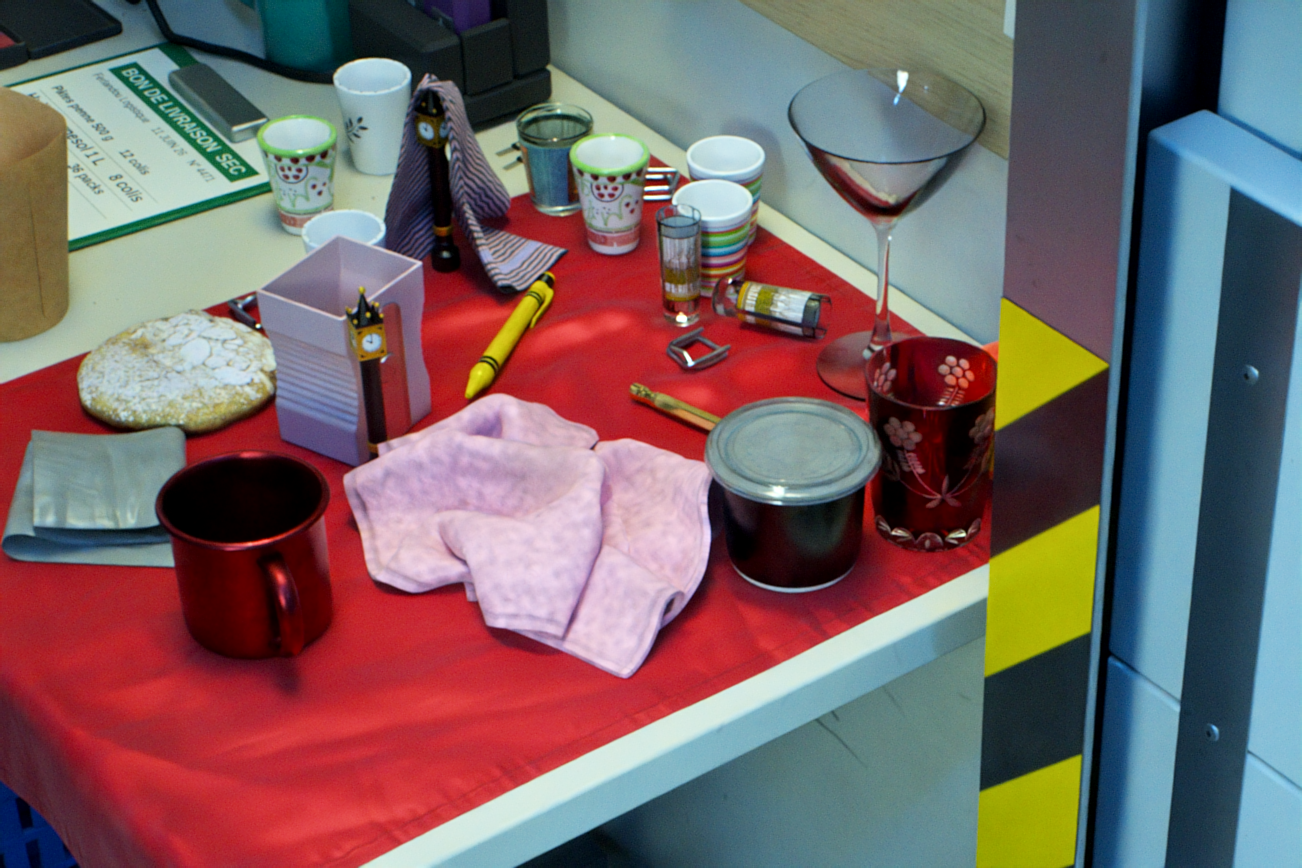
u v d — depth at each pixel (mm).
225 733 1584
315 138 1954
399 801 1547
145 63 2125
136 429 1781
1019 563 1578
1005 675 1631
